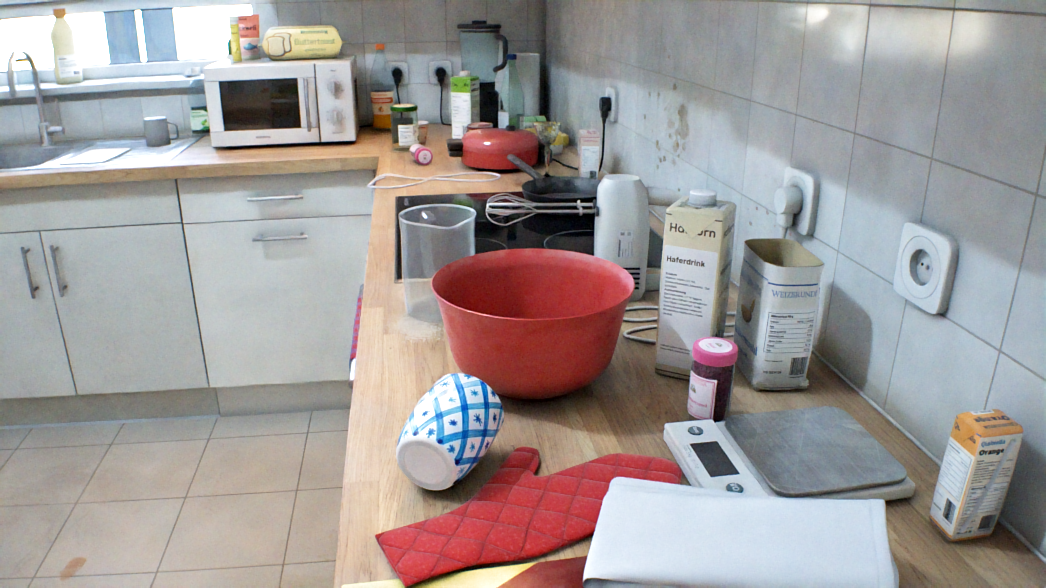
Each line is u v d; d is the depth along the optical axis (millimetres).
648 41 1640
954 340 740
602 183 1155
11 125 2620
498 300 1015
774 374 910
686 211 875
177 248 2323
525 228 1549
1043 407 625
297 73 2345
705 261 882
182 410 2595
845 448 754
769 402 896
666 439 807
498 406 770
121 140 2619
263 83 2347
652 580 569
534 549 648
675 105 1503
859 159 890
